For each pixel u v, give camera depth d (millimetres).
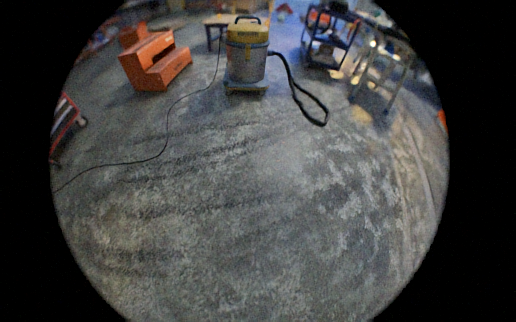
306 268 562
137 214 640
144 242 576
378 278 502
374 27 750
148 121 960
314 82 1309
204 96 1105
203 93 1126
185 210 675
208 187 742
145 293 453
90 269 441
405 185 783
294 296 498
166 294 469
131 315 376
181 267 542
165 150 841
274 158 845
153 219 638
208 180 761
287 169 813
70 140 855
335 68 1344
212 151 851
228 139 898
